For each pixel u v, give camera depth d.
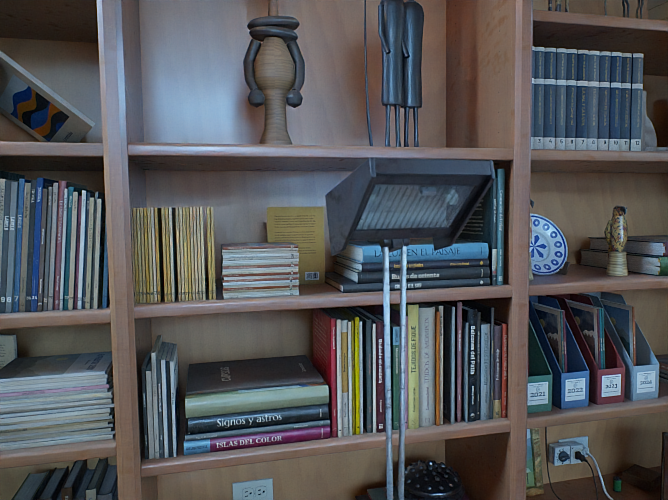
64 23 1.232
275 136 1.234
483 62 1.397
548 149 1.289
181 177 1.450
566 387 1.380
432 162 0.627
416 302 1.229
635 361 1.442
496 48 1.334
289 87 1.244
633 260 1.517
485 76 1.389
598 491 1.744
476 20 1.426
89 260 1.073
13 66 1.097
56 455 1.063
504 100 1.306
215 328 1.499
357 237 0.694
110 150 1.040
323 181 1.545
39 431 1.076
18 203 1.042
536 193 1.715
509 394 1.312
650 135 1.489
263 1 1.470
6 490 1.398
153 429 1.131
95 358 1.201
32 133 1.280
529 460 1.739
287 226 1.345
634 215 1.811
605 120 1.389
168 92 1.427
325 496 1.612
